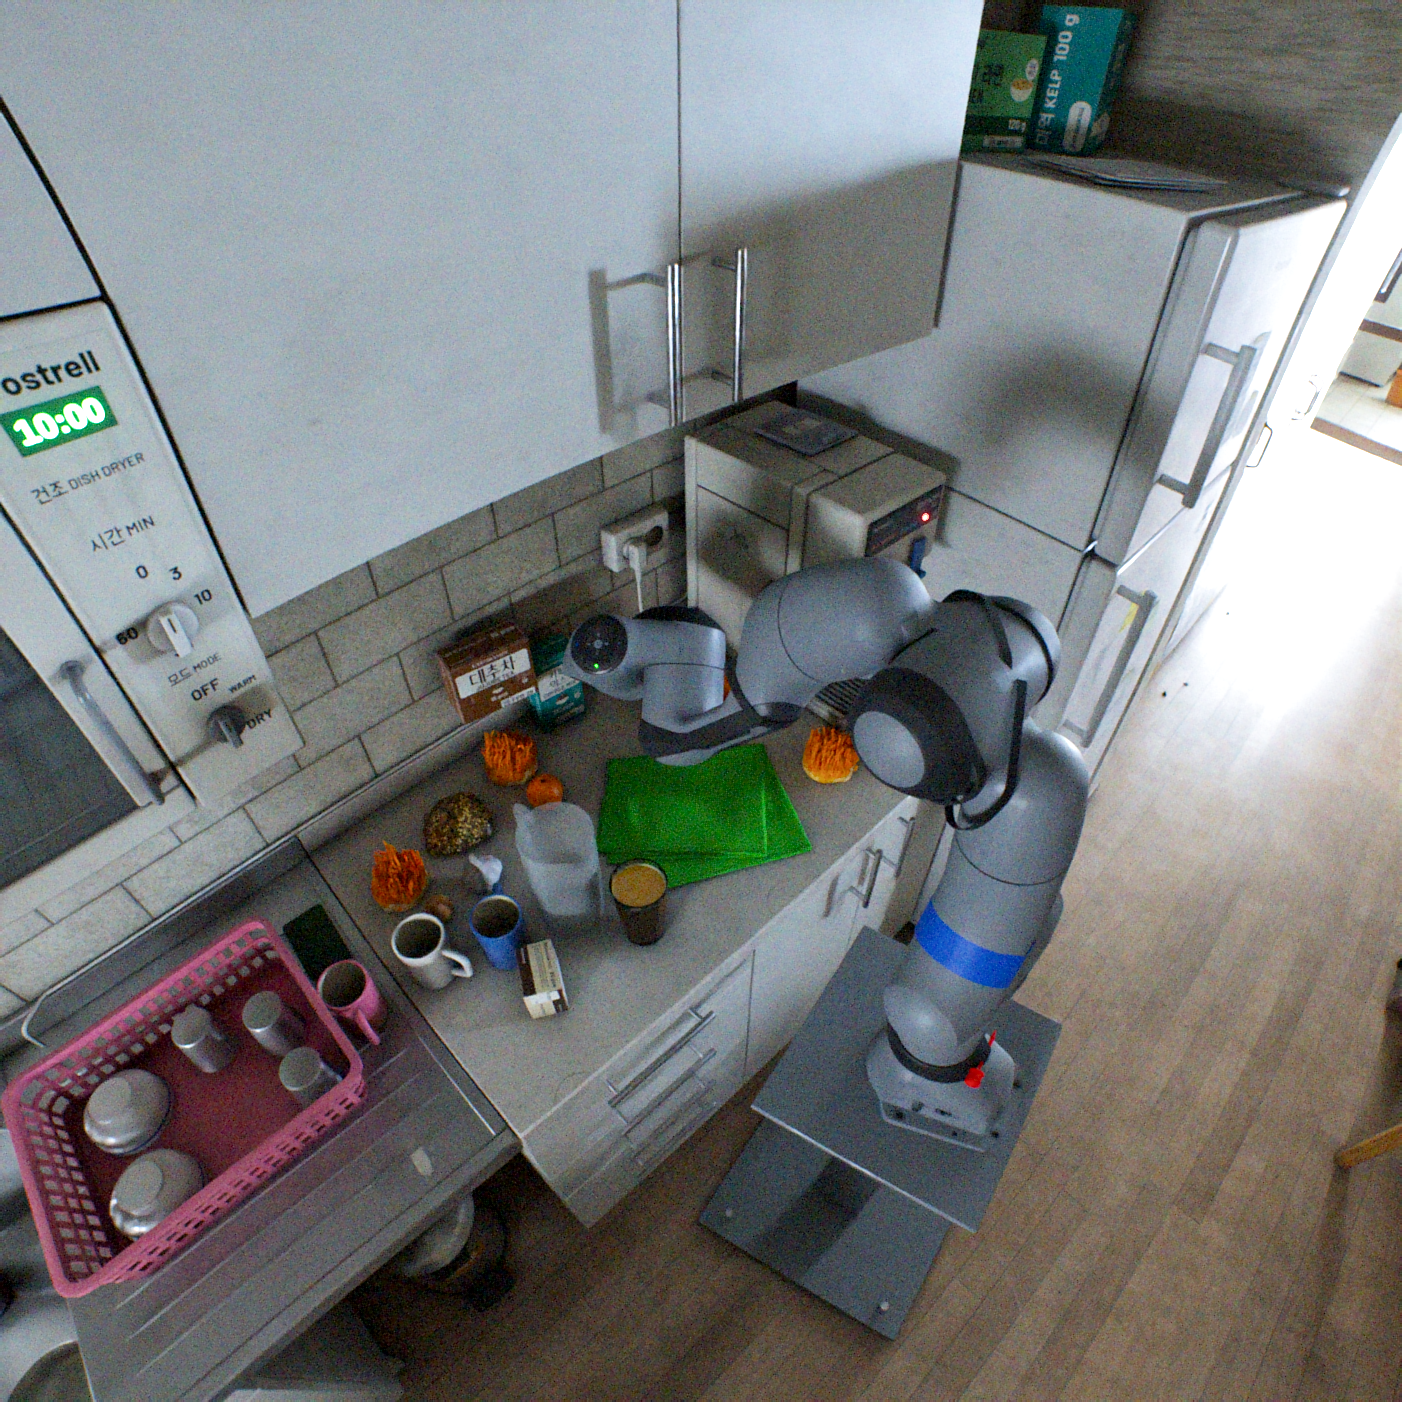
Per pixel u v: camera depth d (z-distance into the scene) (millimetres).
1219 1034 1863
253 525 572
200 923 1067
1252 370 1163
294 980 1017
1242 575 3330
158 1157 804
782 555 1246
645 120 609
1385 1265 1476
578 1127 1113
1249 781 2466
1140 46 1194
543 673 1274
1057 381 1044
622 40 552
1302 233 974
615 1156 1319
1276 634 3036
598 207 632
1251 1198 1581
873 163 827
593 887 1154
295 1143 838
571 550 1267
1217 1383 1341
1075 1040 1864
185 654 559
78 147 374
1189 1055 1827
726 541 1326
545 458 755
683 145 650
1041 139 1126
